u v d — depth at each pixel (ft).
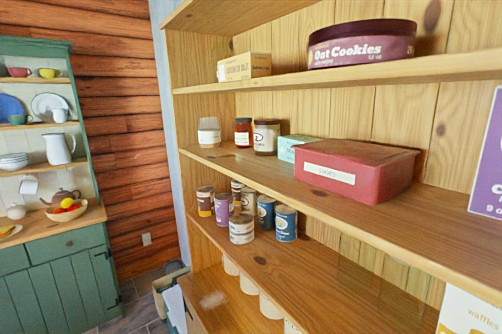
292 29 2.522
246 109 3.476
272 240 2.804
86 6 5.769
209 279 3.737
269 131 2.616
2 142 5.286
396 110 1.839
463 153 1.557
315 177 1.733
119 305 6.046
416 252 1.009
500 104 1.165
